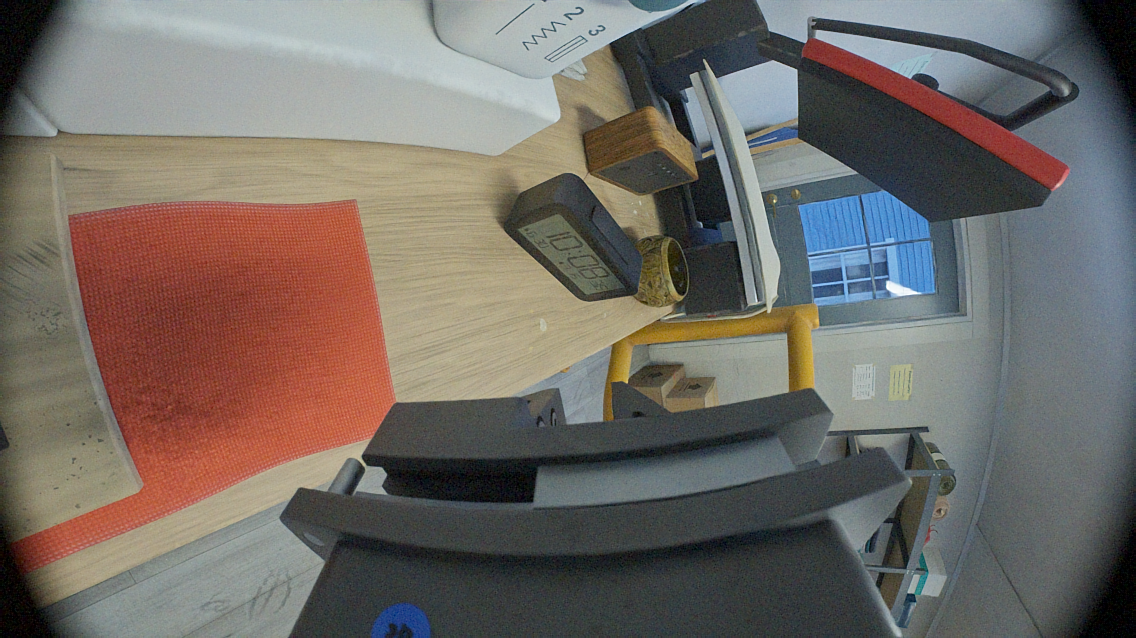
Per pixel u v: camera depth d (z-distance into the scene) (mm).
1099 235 428
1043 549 576
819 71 317
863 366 1450
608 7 132
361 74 119
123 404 78
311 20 89
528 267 310
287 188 150
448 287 242
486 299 269
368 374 187
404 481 60
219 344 118
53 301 57
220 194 119
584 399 1675
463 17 126
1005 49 462
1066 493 530
